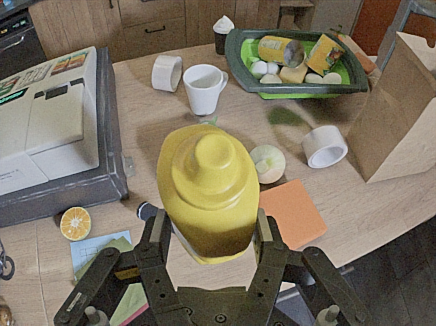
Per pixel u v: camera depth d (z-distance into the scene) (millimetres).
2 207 453
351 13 2136
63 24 1511
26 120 423
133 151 638
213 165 121
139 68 787
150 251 141
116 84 751
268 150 561
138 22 1733
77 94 451
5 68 1596
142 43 1897
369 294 1310
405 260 1403
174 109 705
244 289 121
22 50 1556
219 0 1766
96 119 550
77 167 471
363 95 771
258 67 695
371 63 808
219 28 728
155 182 600
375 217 571
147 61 804
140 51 1952
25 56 1610
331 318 104
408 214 574
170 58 670
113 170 490
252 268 514
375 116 545
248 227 163
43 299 452
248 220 162
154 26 1805
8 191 451
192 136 146
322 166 628
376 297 1298
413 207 584
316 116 712
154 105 711
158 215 173
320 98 740
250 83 602
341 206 584
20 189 460
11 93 488
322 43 669
